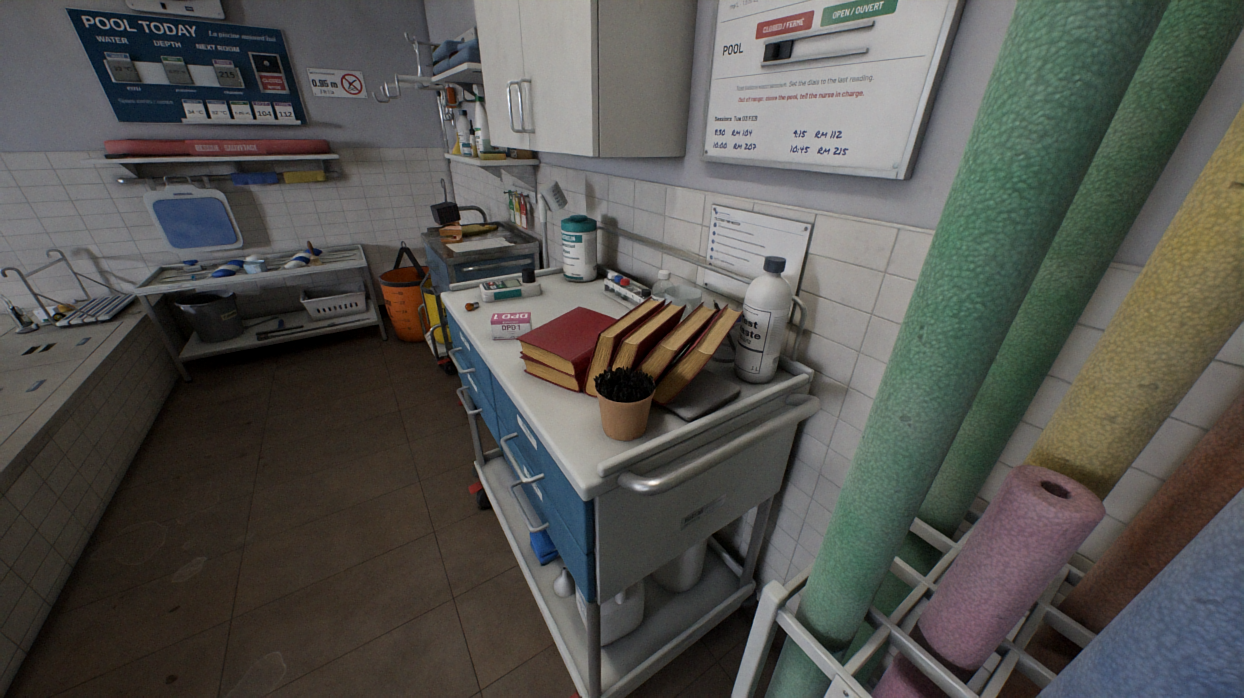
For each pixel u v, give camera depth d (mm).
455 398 2323
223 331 2505
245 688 1106
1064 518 343
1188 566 239
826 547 449
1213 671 228
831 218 772
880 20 620
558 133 1025
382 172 2922
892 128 642
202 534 1522
